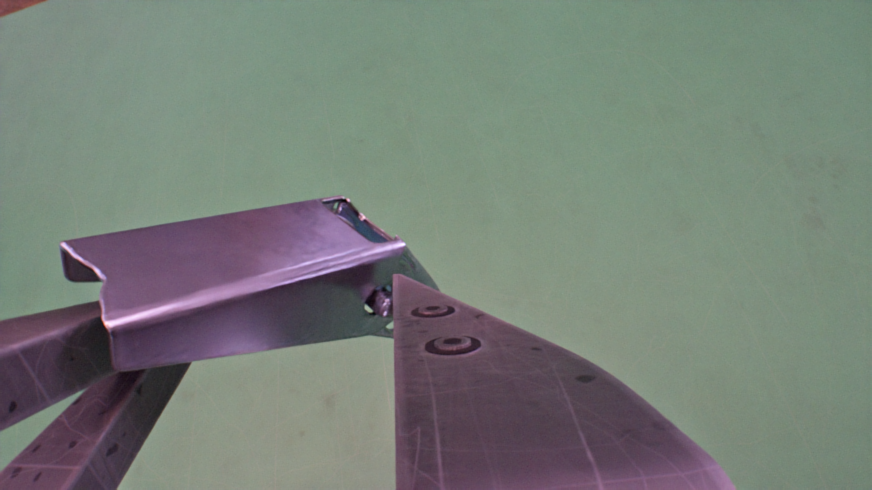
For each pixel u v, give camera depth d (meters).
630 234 0.377
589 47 0.464
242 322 0.083
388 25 0.501
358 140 0.440
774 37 0.449
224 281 0.081
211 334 0.080
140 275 0.078
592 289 0.360
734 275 0.355
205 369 0.360
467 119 0.439
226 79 0.488
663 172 0.398
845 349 0.326
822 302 0.341
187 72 0.498
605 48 0.461
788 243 0.362
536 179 0.405
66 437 0.075
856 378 0.318
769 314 0.341
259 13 0.527
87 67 0.515
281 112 0.462
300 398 0.345
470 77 0.460
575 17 0.482
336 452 0.327
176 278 0.079
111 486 0.077
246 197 0.424
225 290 0.080
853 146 0.392
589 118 0.428
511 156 0.418
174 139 0.460
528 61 0.463
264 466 0.327
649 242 0.372
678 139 0.410
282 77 0.482
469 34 0.485
